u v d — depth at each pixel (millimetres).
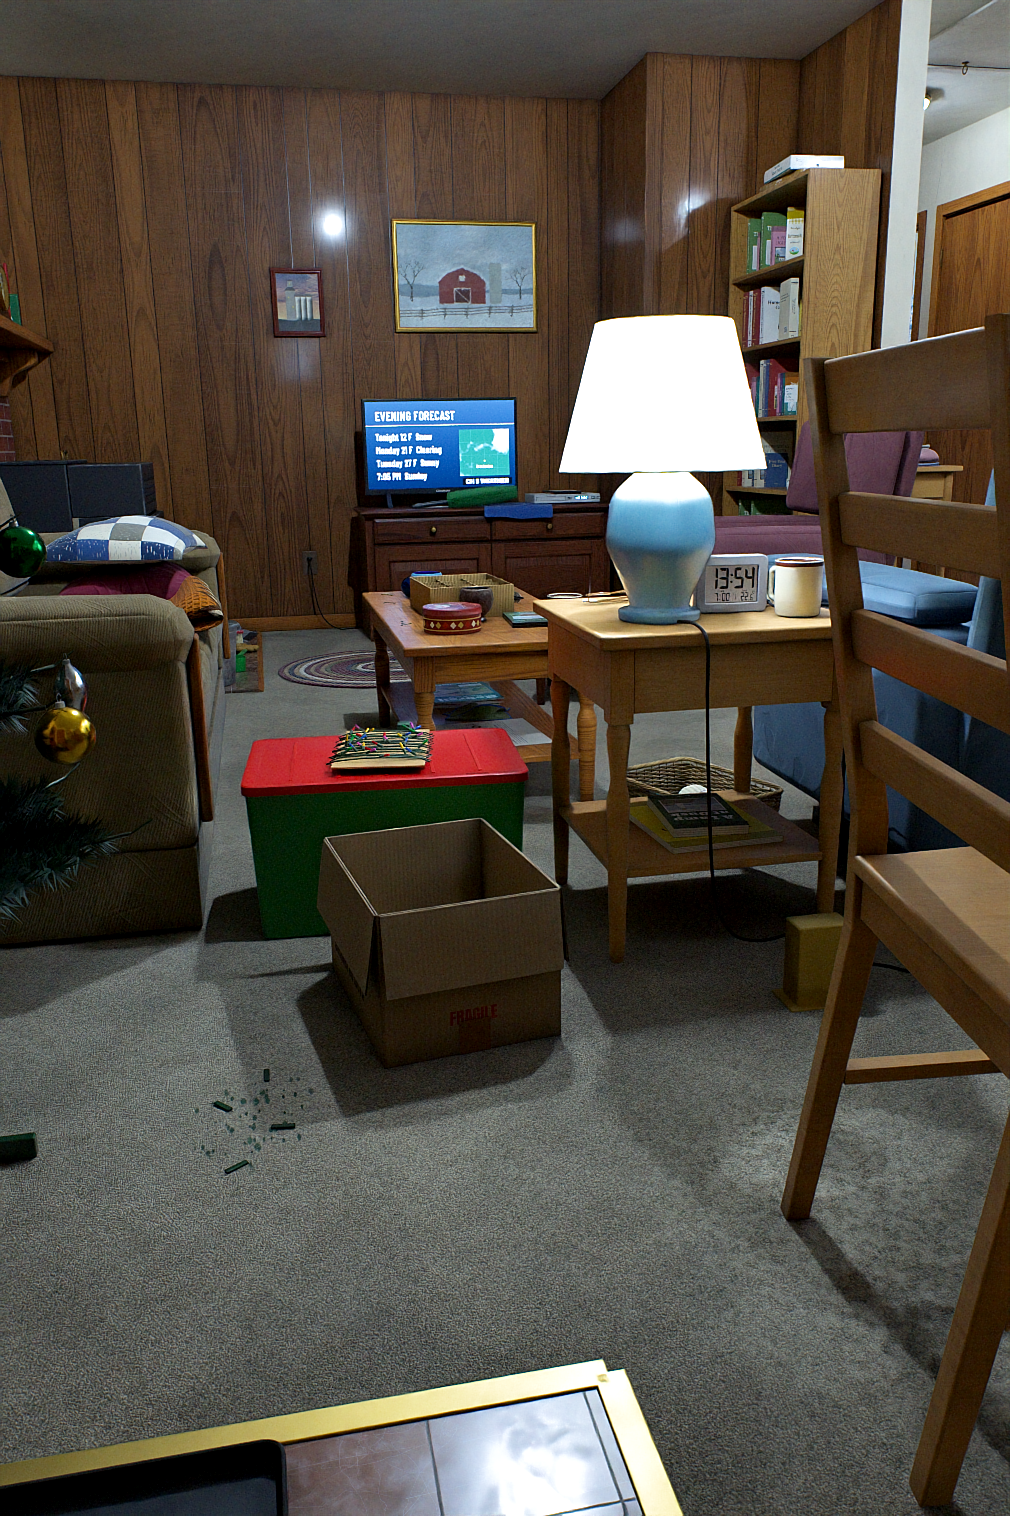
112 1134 1558
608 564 5618
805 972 1857
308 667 4807
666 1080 1665
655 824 2203
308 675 4639
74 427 5428
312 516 5749
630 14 4442
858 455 3772
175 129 5205
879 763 1164
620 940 2030
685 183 5038
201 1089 1664
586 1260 1301
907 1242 1321
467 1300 1244
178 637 2066
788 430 5292
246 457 5616
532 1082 1666
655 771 2840
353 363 5607
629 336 1812
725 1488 1015
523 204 5583
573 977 1992
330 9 4336
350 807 2110
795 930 1854
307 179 5364
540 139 5525
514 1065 1713
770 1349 1169
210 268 5376
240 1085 1673
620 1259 1302
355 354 5599
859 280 4501
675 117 4961
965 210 6209
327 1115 1593
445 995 1712
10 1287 1276
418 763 2145
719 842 2098
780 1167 1461
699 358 1798
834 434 1129
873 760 1180
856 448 3766
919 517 957
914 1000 1889
